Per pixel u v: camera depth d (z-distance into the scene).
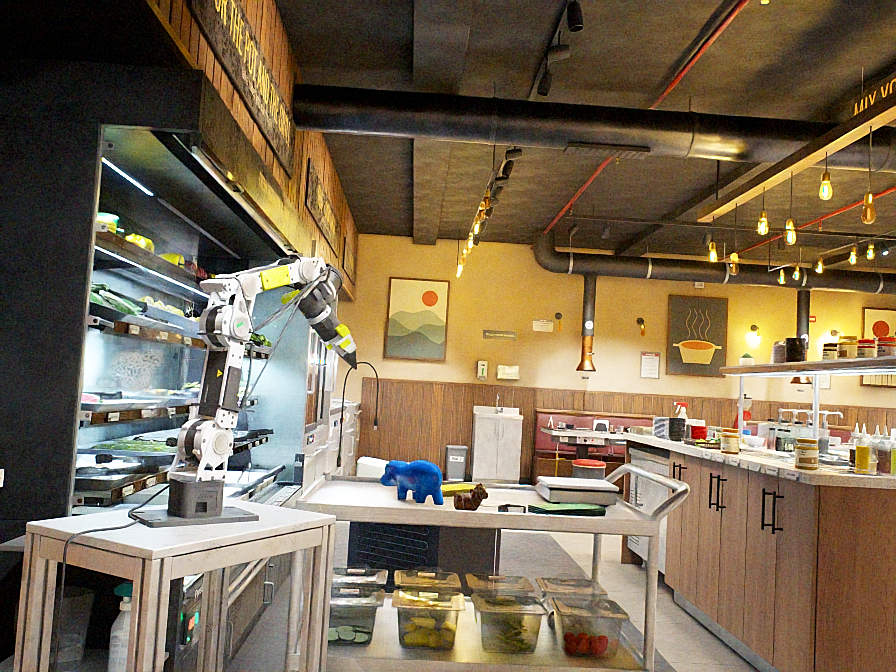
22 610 1.356
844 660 2.876
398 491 1.984
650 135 4.668
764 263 10.030
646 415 9.754
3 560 2.185
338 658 1.727
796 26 3.852
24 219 2.244
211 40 2.755
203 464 1.463
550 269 8.961
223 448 1.502
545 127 4.642
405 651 1.831
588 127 4.645
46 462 2.206
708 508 3.917
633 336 9.901
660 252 9.929
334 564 4.910
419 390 9.731
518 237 9.497
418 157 6.113
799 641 2.952
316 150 5.671
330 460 6.531
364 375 9.725
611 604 4.342
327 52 4.476
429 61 4.300
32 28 2.362
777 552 3.168
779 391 9.939
